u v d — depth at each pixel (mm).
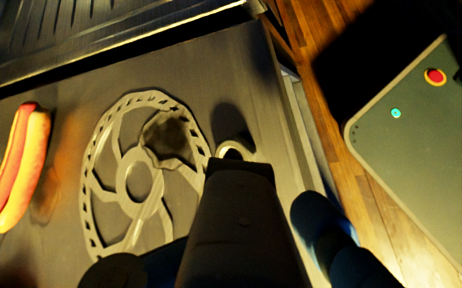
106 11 333
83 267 193
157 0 297
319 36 1003
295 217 107
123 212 197
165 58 238
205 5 252
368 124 633
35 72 341
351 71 905
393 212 711
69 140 252
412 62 643
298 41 1033
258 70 193
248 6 248
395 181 568
